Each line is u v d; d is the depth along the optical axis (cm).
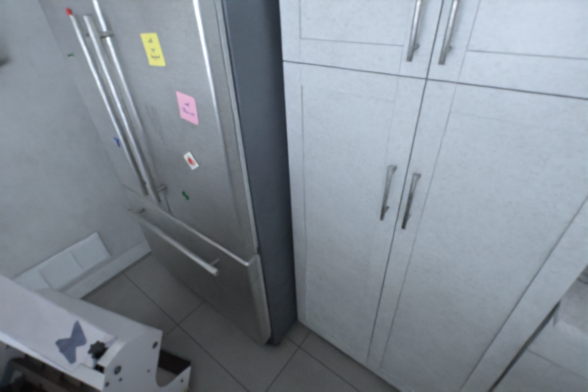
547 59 49.6
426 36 58.7
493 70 54.8
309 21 73.1
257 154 91.9
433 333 99.1
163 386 121.1
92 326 97.2
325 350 152.5
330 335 142.5
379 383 139.0
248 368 147.4
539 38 49.6
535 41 50.1
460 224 74.3
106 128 128.8
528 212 63.4
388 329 111.6
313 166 96.1
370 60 67.7
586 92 48.6
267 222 108.7
